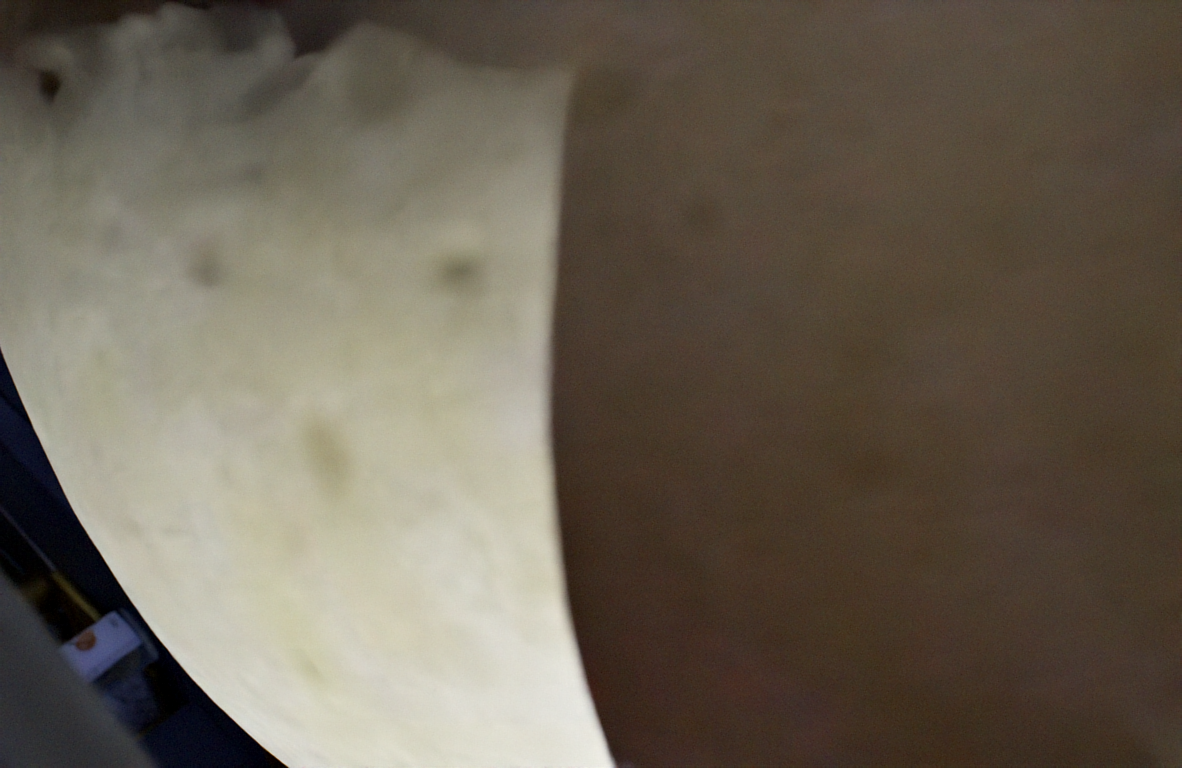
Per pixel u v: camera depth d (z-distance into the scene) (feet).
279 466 0.333
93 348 0.357
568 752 0.326
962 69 0.267
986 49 0.266
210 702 9.986
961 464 0.274
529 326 0.298
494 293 0.300
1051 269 0.265
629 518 0.297
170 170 0.337
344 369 0.319
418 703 0.339
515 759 0.334
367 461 0.321
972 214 0.268
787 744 0.303
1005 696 0.285
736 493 0.288
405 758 0.351
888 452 0.277
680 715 0.309
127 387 0.353
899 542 0.280
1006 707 0.285
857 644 0.289
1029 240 0.266
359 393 0.318
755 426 0.284
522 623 0.315
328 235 0.316
